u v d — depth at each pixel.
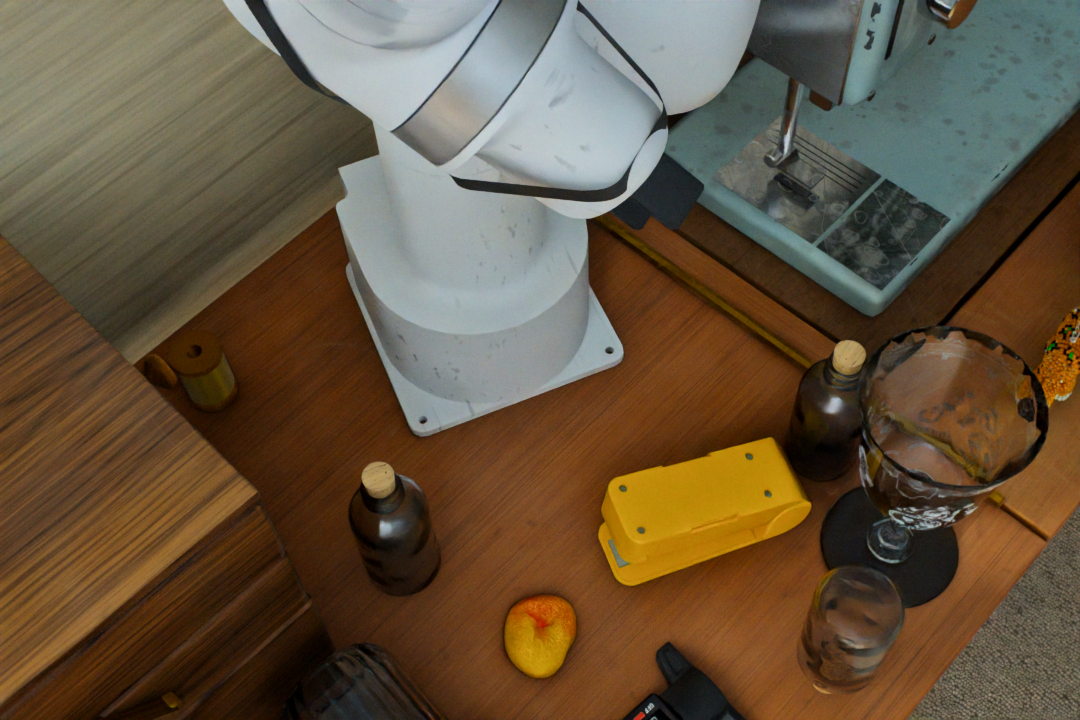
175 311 0.798
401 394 0.742
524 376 0.723
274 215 0.815
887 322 0.761
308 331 0.773
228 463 0.506
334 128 0.809
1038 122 0.803
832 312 0.766
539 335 0.698
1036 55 0.832
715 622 0.670
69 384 0.527
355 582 0.688
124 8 0.633
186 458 0.507
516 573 0.688
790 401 0.737
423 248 0.661
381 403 0.745
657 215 0.468
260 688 0.608
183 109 0.703
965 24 0.848
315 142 0.803
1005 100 0.813
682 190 0.470
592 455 0.723
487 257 0.660
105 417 0.518
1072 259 0.780
